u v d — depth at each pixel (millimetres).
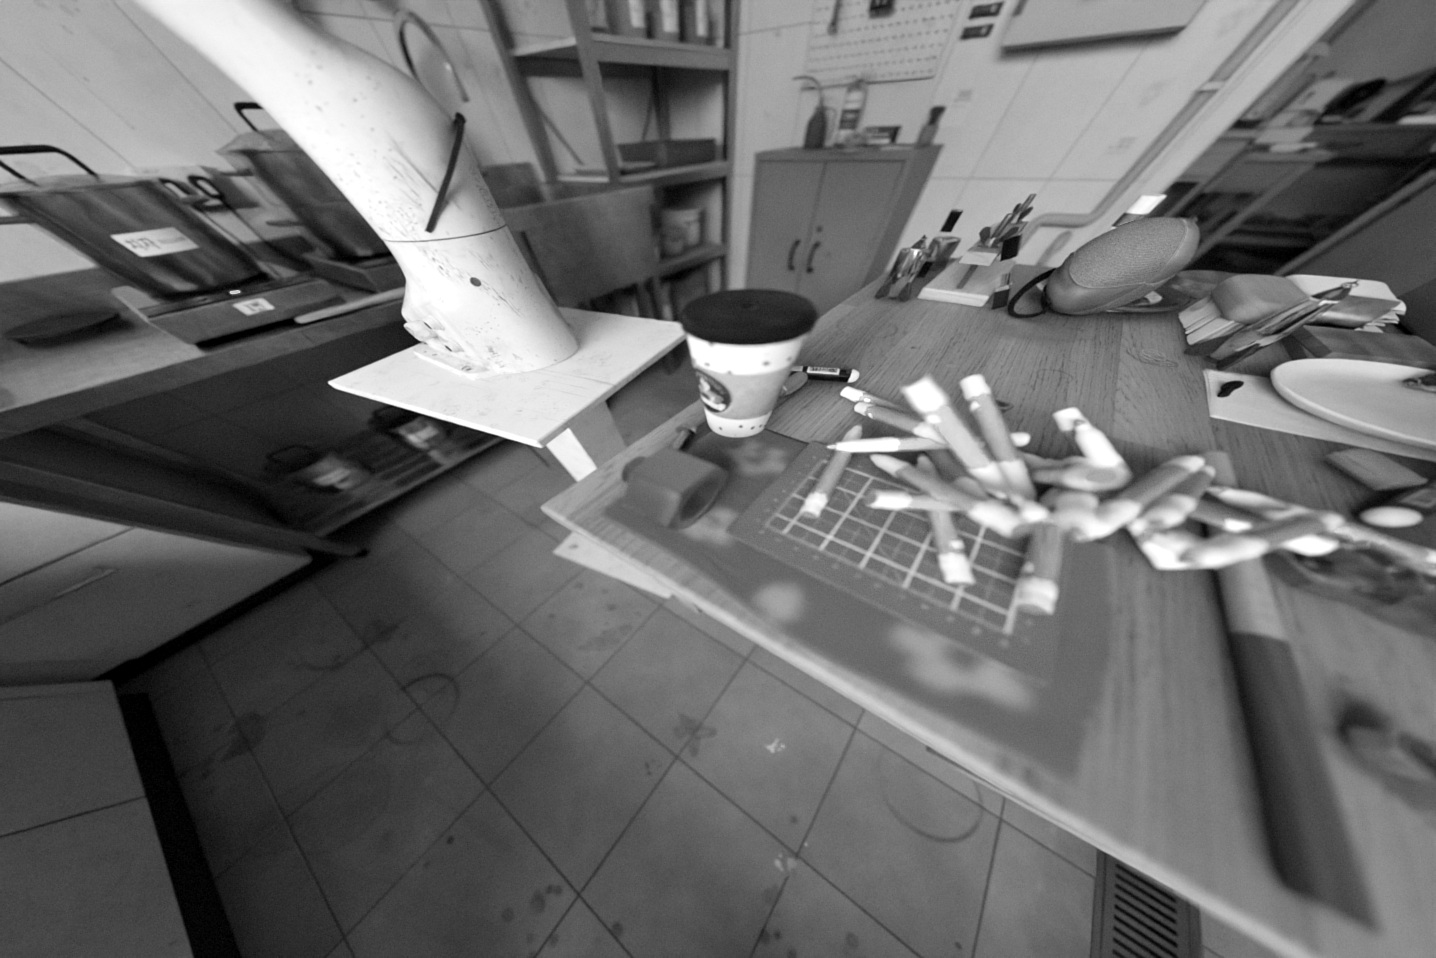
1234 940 515
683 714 740
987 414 195
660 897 566
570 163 1263
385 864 604
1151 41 803
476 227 263
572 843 613
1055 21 795
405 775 687
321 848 621
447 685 797
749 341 163
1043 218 1085
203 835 639
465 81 953
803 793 646
